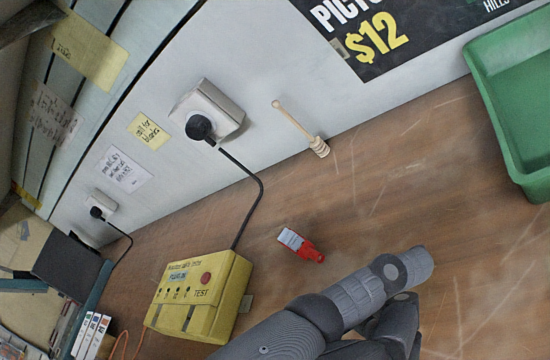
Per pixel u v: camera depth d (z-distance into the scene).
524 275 0.177
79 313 0.871
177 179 0.712
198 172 0.669
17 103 0.654
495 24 0.277
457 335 0.195
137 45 0.447
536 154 0.214
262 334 0.090
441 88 0.369
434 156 0.321
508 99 0.268
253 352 0.083
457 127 0.315
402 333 0.098
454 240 0.248
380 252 0.305
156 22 0.408
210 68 0.459
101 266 0.952
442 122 0.338
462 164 0.285
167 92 0.518
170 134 0.600
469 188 0.264
